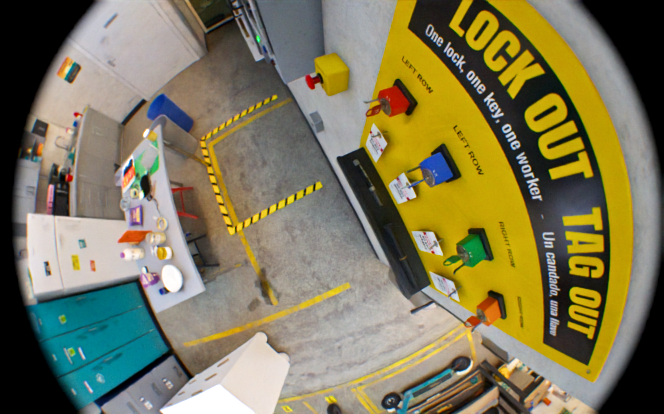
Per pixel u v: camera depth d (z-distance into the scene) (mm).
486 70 102
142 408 517
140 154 874
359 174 528
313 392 1499
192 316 1535
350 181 515
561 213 91
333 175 1617
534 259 136
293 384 1504
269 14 234
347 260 1580
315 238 1588
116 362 628
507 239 173
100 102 950
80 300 556
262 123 1642
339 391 1502
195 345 1513
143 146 877
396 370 1519
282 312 1551
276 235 1588
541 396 606
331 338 1540
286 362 1388
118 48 599
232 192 1606
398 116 284
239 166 1619
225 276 1564
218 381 782
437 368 1516
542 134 85
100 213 1105
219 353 1514
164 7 625
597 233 55
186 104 1663
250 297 1556
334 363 1524
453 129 187
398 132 313
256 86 1668
